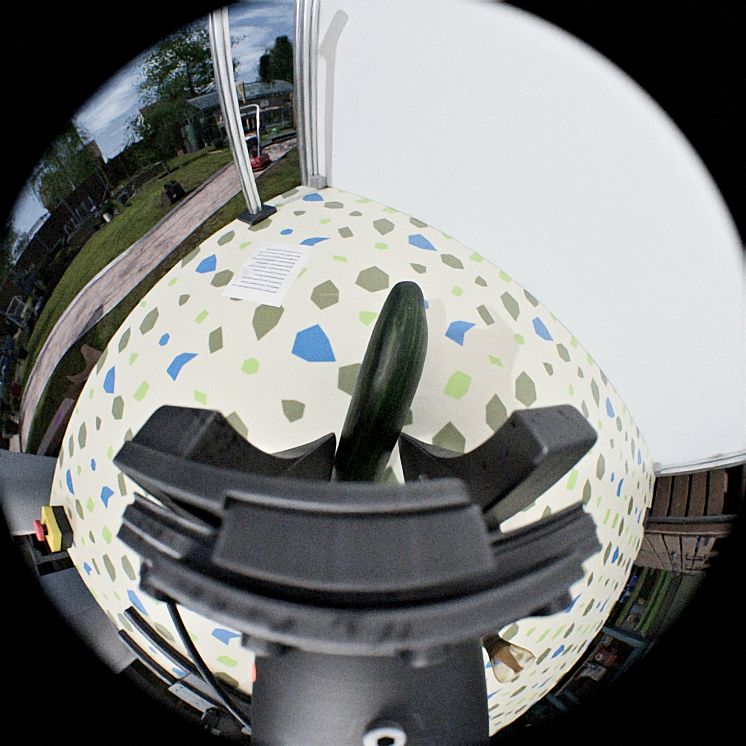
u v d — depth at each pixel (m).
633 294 0.140
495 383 0.225
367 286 0.250
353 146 0.241
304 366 0.207
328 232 0.284
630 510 0.168
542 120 0.071
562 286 0.238
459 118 0.130
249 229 0.278
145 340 0.192
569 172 0.106
